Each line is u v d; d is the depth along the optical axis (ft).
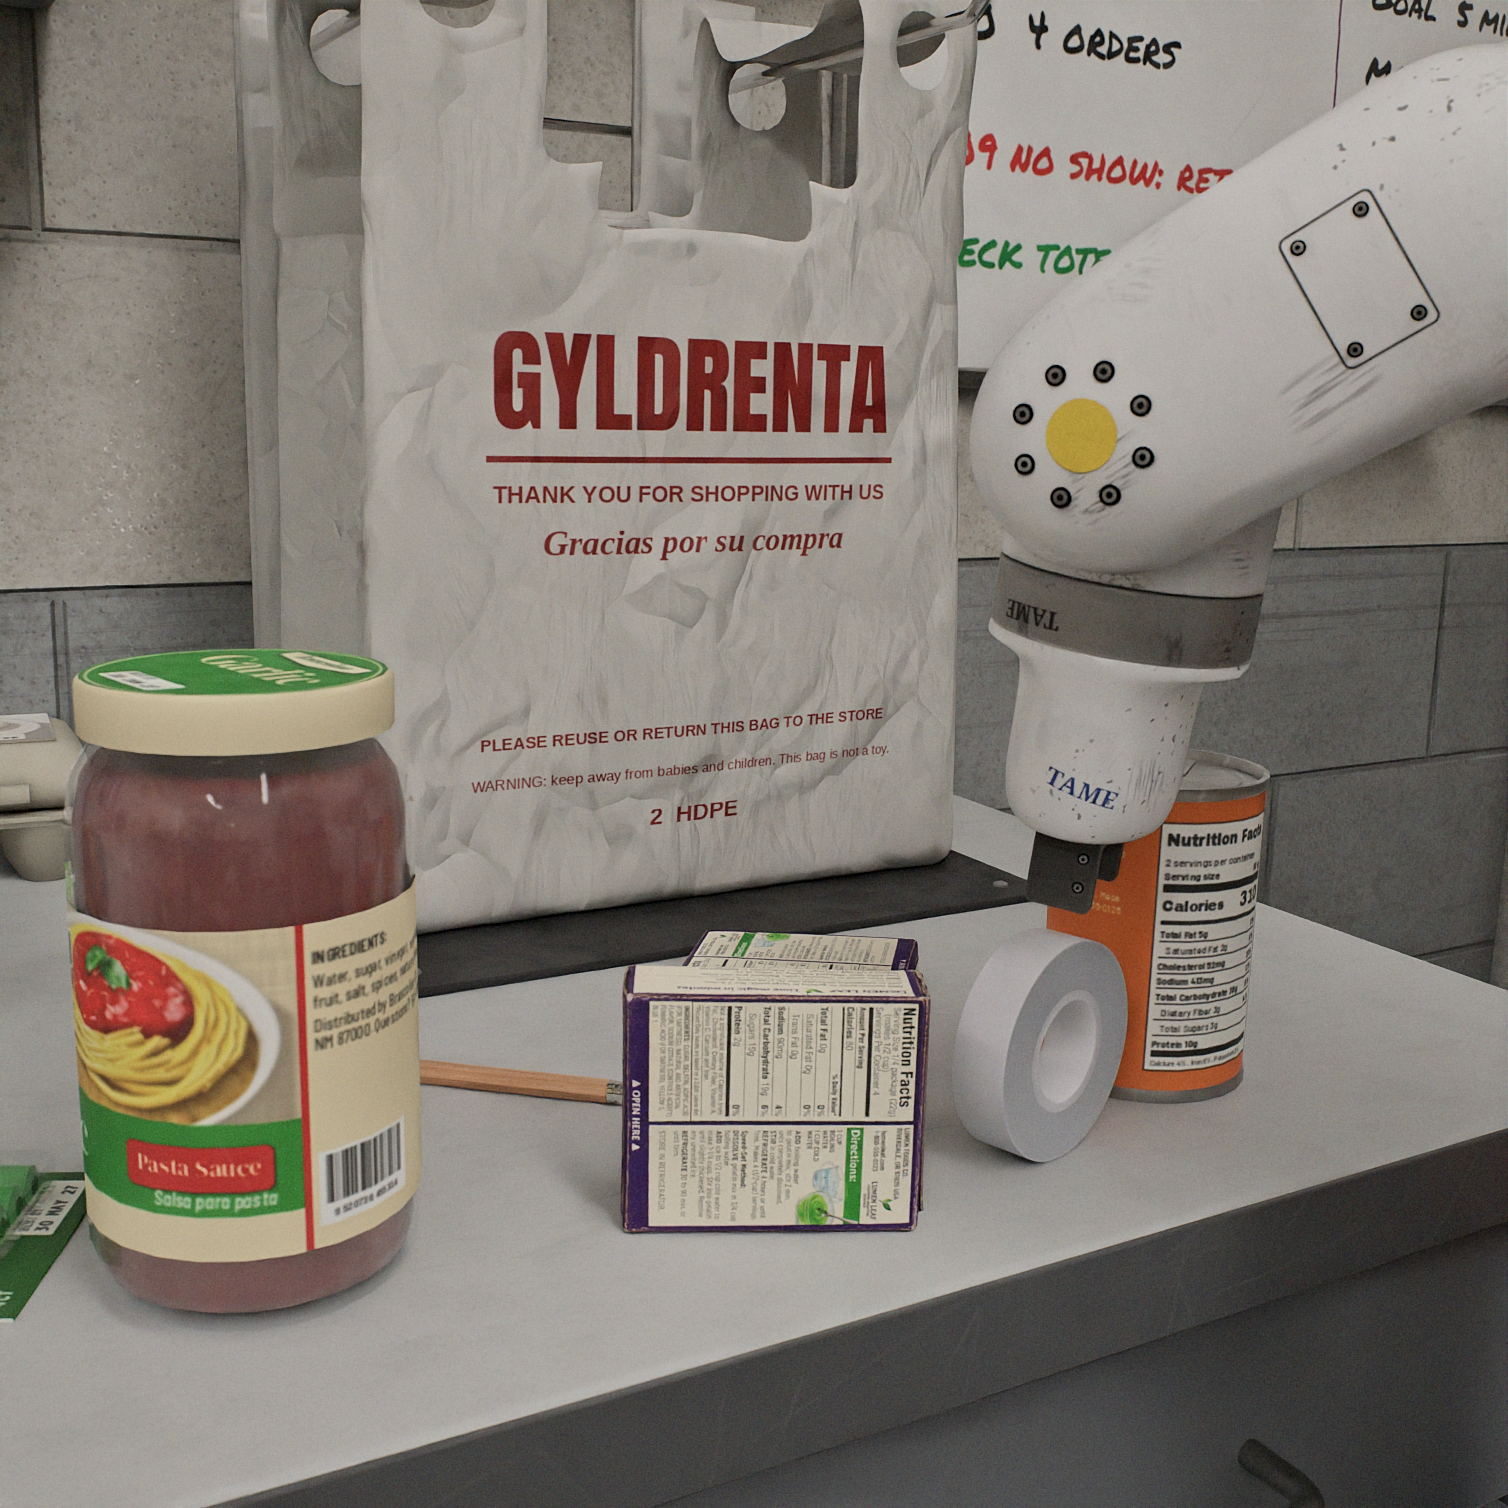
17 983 2.227
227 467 3.353
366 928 1.390
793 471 2.554
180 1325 1.404
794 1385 1.436
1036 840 1.672
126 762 1.393
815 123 3.015
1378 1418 2.002
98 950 1.353
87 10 3.074
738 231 3.010
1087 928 1.931
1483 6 4.763
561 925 2.486
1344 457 1.315
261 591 2.905
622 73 3.601
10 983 2.226
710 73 2.929
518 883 2.474
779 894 2.668
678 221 2.956
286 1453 1.256
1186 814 1.862
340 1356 1.385
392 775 1.441
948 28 2.472
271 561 2.901
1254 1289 1.714
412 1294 1.484
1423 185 1.222
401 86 2.185
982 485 1.439
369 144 2.192
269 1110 1.363
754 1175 1.591
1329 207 1.254
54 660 3.261
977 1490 1.688
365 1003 1.401
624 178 3.648
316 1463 1.247
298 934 1.346
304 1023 1.363
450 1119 1.845
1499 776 5.529
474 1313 1.456
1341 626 5.021
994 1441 1.686
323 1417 1.302
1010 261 4.127
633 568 2.454
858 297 2.556
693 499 2.480
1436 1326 2.025
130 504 3.276
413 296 2.238
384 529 2.281
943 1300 1.504
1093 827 1.600
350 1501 1.246
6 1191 1.549
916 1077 1.581
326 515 2.601
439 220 2.232
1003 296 4.137
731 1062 1.568
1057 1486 1.745
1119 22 4.153
